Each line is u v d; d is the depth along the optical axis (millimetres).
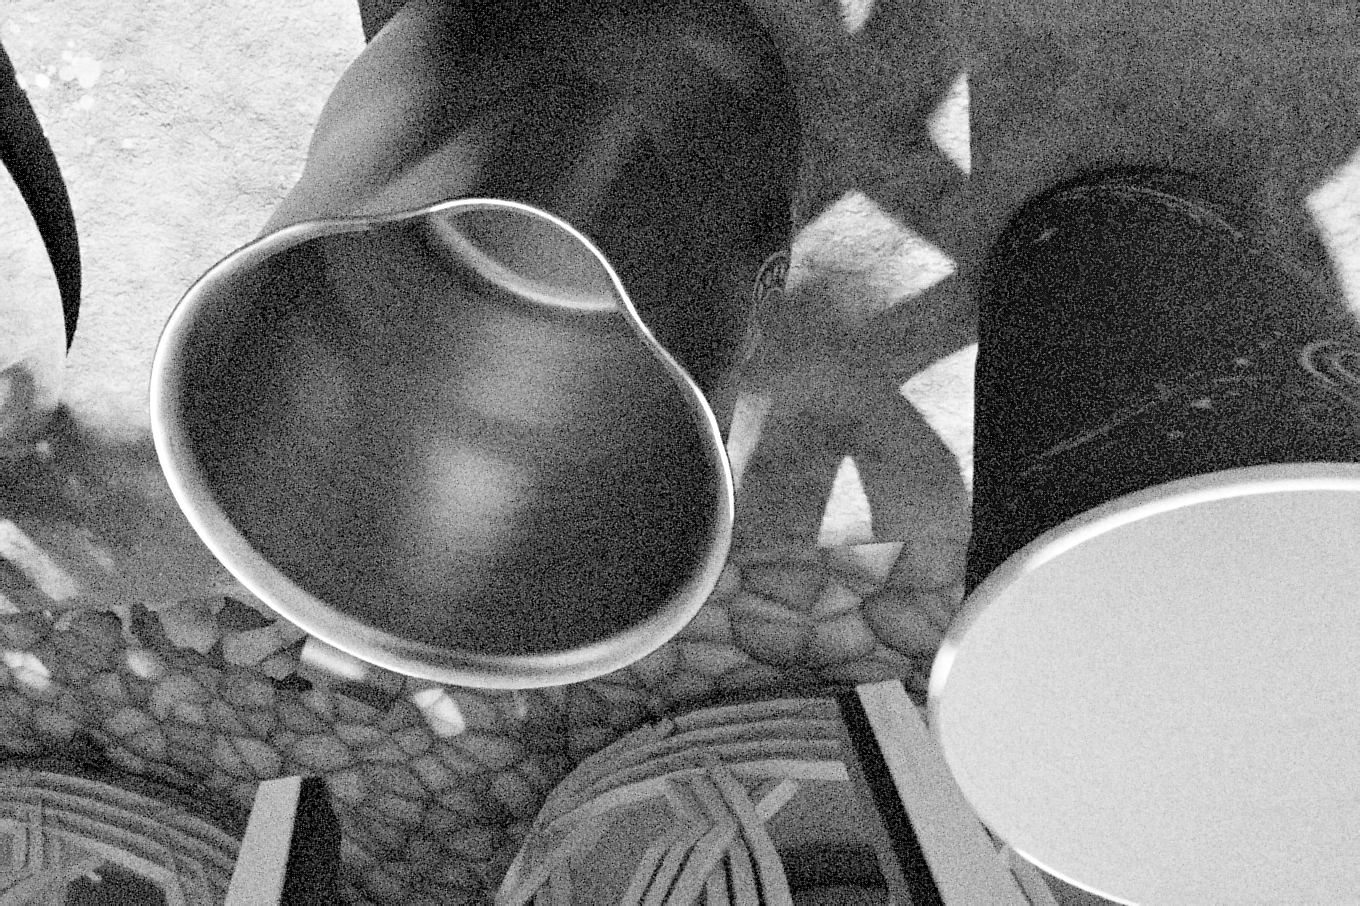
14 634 444
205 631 411
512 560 197
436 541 201
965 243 240
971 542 174
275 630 406
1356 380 155
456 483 213
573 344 259
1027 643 192
